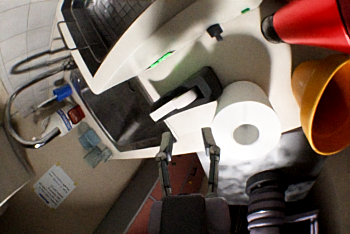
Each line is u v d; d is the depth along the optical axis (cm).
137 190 81.5
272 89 20.1
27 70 25.3
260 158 38.6
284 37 9.4
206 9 8.4
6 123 13.1
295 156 31.4
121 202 75.8
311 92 8.8
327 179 49.3
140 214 62.5
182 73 26.7
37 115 53.4
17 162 25.6
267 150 16.4
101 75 13.6
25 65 22.6
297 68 14.8
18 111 34.4
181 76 27.2
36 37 18.9
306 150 28.2
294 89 15.3
